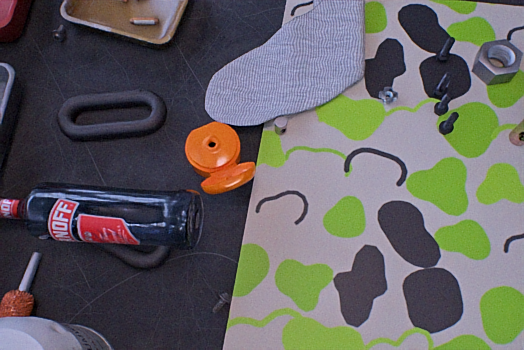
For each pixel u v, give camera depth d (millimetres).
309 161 398
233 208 389
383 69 424
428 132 403
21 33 445
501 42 410
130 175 401
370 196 387
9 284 375
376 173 393
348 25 424
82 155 408
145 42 424
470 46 428
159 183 398
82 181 400
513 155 395
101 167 404
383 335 353
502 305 358
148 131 405
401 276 366
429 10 442
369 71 423
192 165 389
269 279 368
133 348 357
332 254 373
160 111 405
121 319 364
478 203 383
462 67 422
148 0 451
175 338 358
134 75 432
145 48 440
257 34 442
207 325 361
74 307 368
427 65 424
